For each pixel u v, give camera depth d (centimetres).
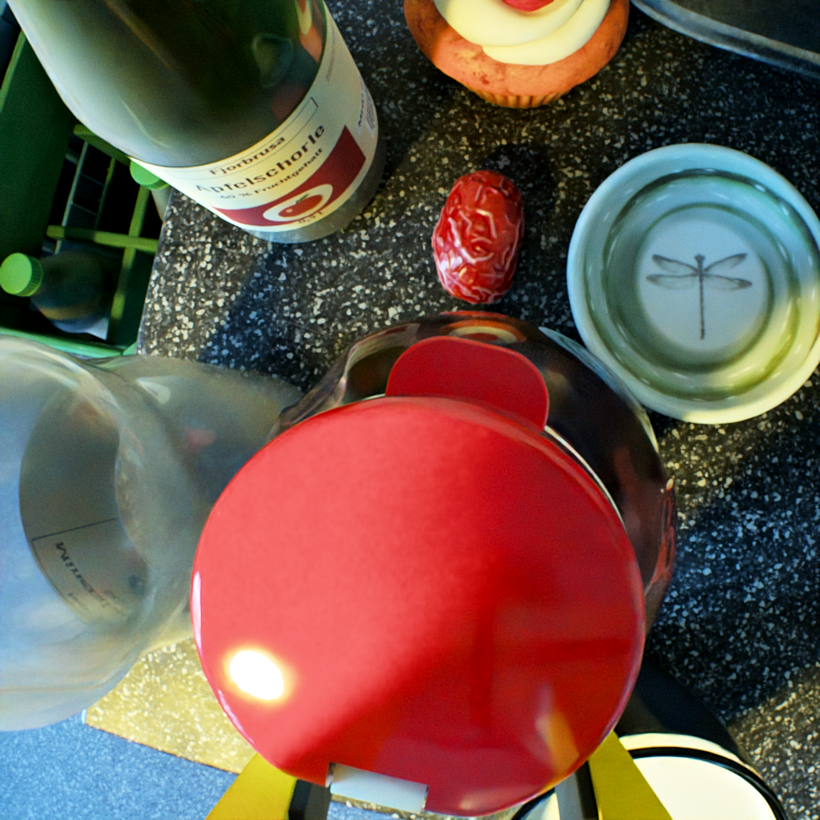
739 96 31.2
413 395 8.4
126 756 128.5
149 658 33.8
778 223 29.8
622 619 8.2
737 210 30.3
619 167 31.7
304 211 28.4
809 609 31.0
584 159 31.9
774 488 31.2
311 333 33.0
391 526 8.3
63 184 97.0
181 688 33.7
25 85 66.2
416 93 32.6
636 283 30.9
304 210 28.3
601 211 29.8
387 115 32.7
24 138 68.6
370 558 8.3
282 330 33.2
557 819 20.5
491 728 8.4
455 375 9.5
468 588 8.2
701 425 31.5
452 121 32.4
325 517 8.4
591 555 8.1
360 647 8.4
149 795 128.1
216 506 8.7
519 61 26.8
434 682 8.4
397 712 8.5
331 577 8.4
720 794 20.0
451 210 30.1
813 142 30.9
